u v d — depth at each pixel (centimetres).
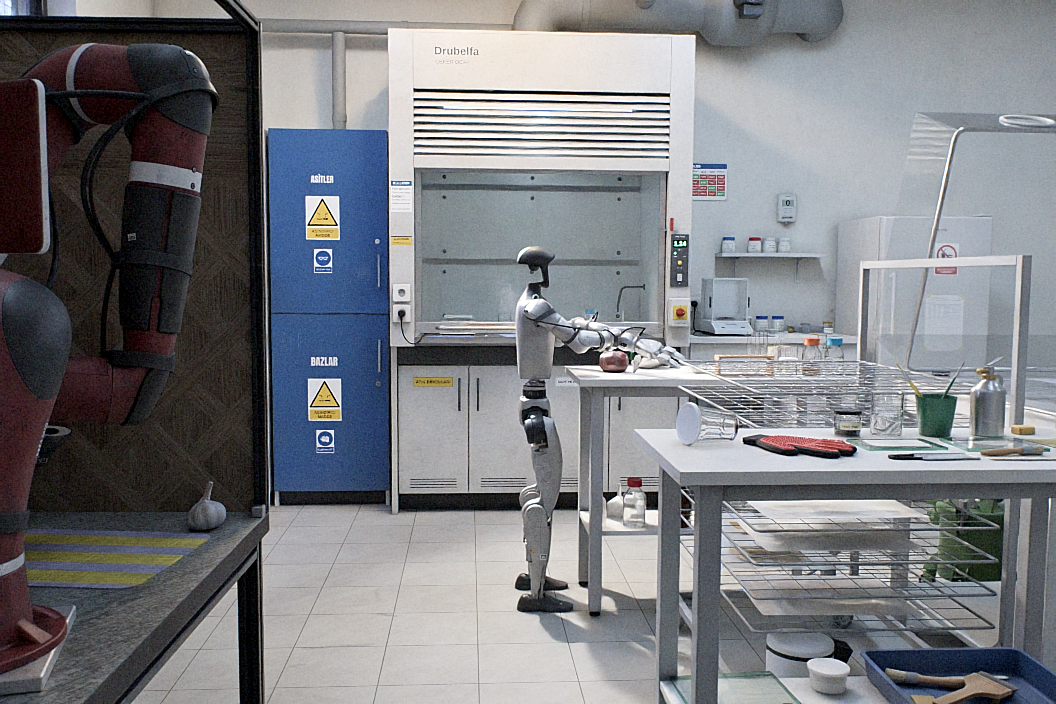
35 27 146.3
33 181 87.1
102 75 118.8
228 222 151.6
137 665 99.1
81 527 145.5
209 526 142.6
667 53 458.2
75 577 120.7
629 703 266.1
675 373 343.6
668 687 207.9
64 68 120.1
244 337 153.2
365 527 451.3
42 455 132.7
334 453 489.4
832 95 551.8
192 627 119.9
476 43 452.0
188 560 128.9
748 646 307.9
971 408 210.2
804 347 497.3
